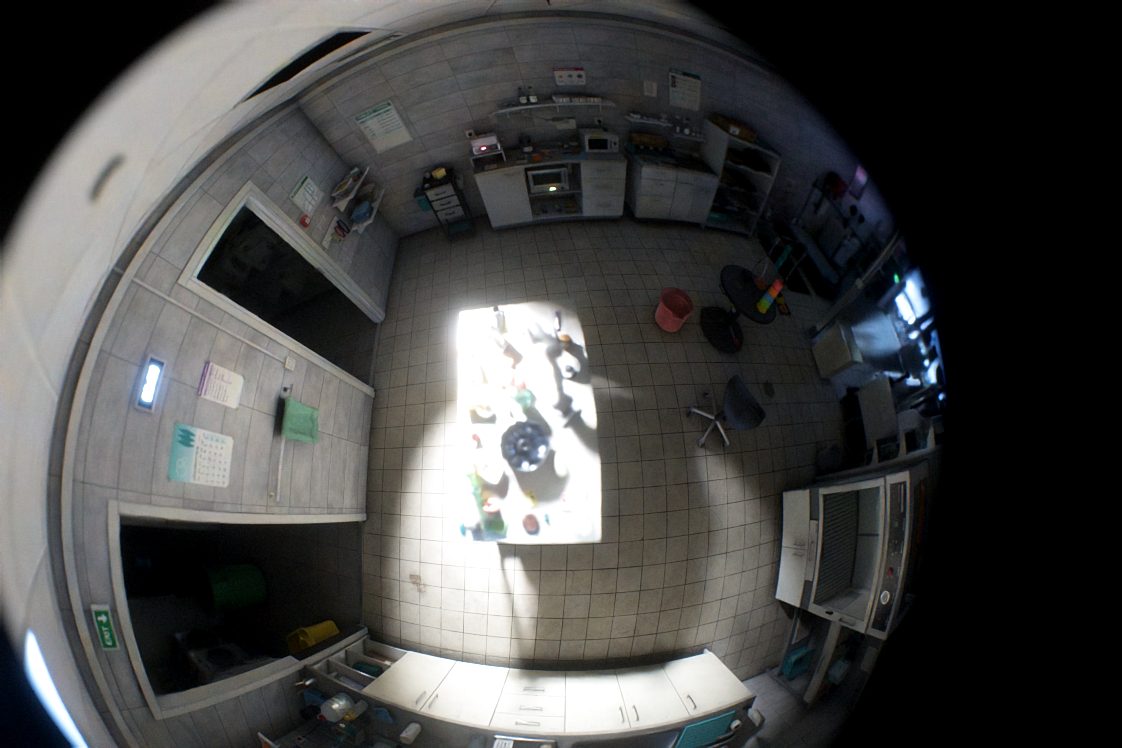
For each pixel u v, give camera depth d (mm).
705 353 1828
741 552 1390
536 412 1466
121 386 675
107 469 594
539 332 1062
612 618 1691
